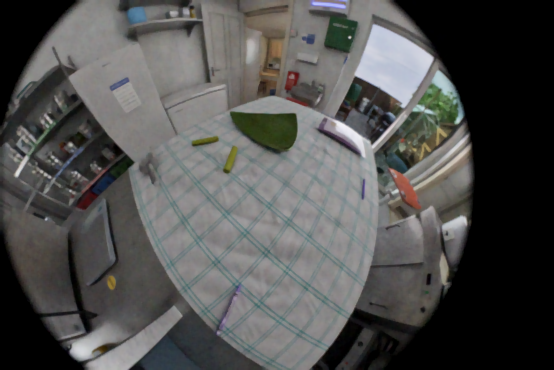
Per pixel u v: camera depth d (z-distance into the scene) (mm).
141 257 152
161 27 487
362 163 267
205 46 958
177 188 237
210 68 1247
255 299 120
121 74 415
